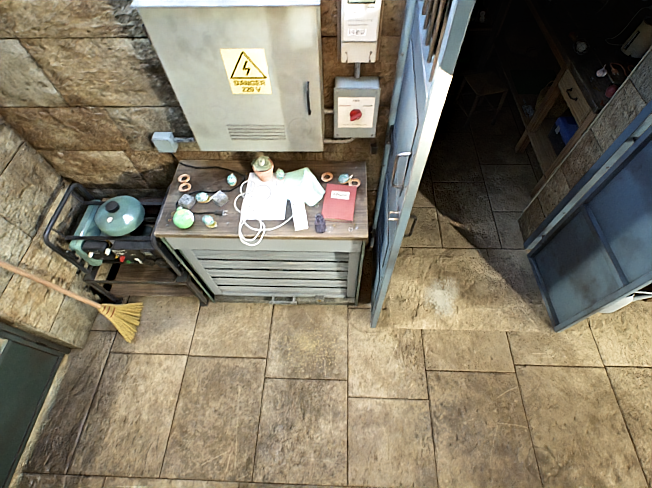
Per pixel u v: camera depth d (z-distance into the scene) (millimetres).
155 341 2235
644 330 2197
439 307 2304
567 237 2091
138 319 2288
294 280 2162
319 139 1488
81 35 1312
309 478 1833
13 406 1846
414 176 1009
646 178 1558
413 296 2349
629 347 2144
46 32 1306
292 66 1210
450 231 2619
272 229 1605
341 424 1962
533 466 1837
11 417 1836
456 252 2524
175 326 2284
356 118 1443
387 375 2093
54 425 1994
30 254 1825
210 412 2010
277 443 1921
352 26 1182
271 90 1293
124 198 1888
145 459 1896
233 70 1229
